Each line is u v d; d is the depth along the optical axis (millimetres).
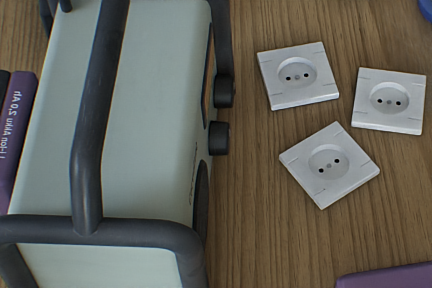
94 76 667
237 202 872
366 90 941
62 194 681
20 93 780
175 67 750
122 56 753
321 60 959
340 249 851
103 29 691
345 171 895
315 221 865
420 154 913
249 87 946
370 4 1017
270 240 852
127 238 652
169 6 785
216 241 849
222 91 845
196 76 751
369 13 1009
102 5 707
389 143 918
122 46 759
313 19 1000
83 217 643
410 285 807
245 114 928
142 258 698
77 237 651
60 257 698
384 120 922
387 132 925
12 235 650
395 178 896
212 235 852
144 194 684
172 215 677
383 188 889
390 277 810
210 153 824
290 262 841
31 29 972
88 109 651
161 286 741
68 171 692
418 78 953
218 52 856
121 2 709
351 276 809
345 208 875
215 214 864
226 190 879
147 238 652
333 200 872
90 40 761
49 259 702
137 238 652
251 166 895
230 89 846
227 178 886
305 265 840
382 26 1000
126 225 653
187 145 714
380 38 991
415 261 848
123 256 695
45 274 725
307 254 846
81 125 645
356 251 851
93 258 699
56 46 756
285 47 977
